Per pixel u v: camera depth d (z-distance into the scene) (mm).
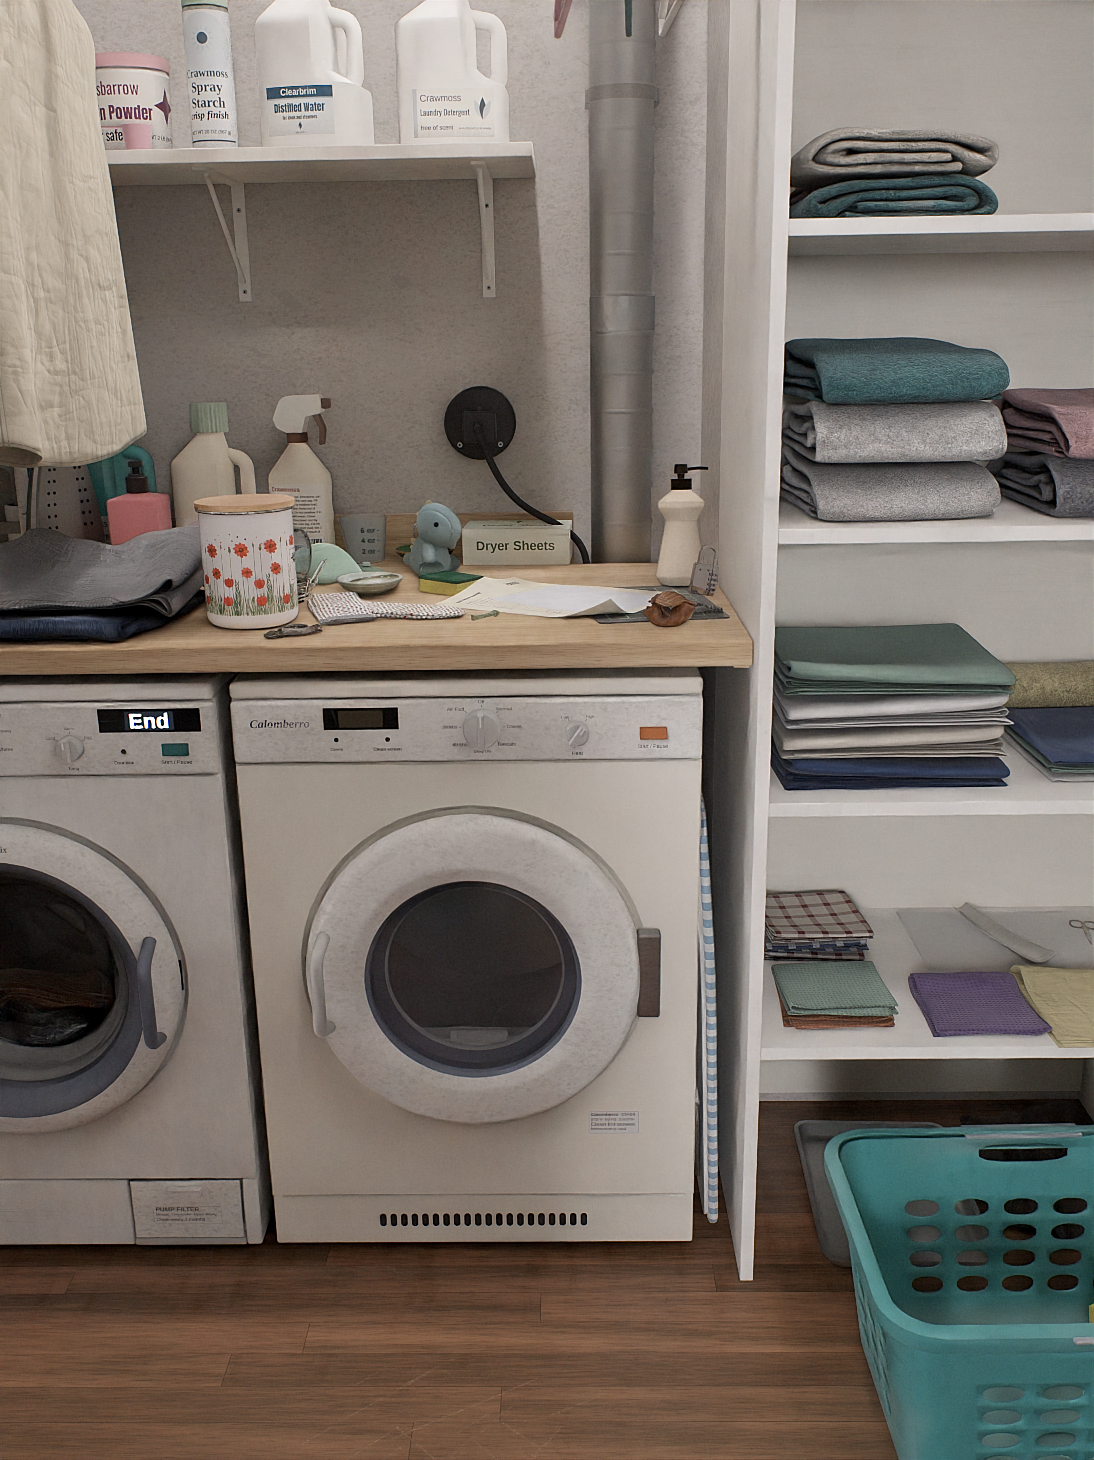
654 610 1700
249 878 1759
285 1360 1730
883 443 1569
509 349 2223
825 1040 1776
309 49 1893
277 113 1926
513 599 1901
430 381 2240
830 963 1923
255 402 2254
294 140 1932
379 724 1689
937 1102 2277
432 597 1937
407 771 1713
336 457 2278
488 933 2309
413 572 2141
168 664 1663
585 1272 1882
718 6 1941
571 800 1721
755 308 1603
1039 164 1858
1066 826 2134
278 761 1707
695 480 2280
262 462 2282
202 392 2251
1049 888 2164
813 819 2137
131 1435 1616
